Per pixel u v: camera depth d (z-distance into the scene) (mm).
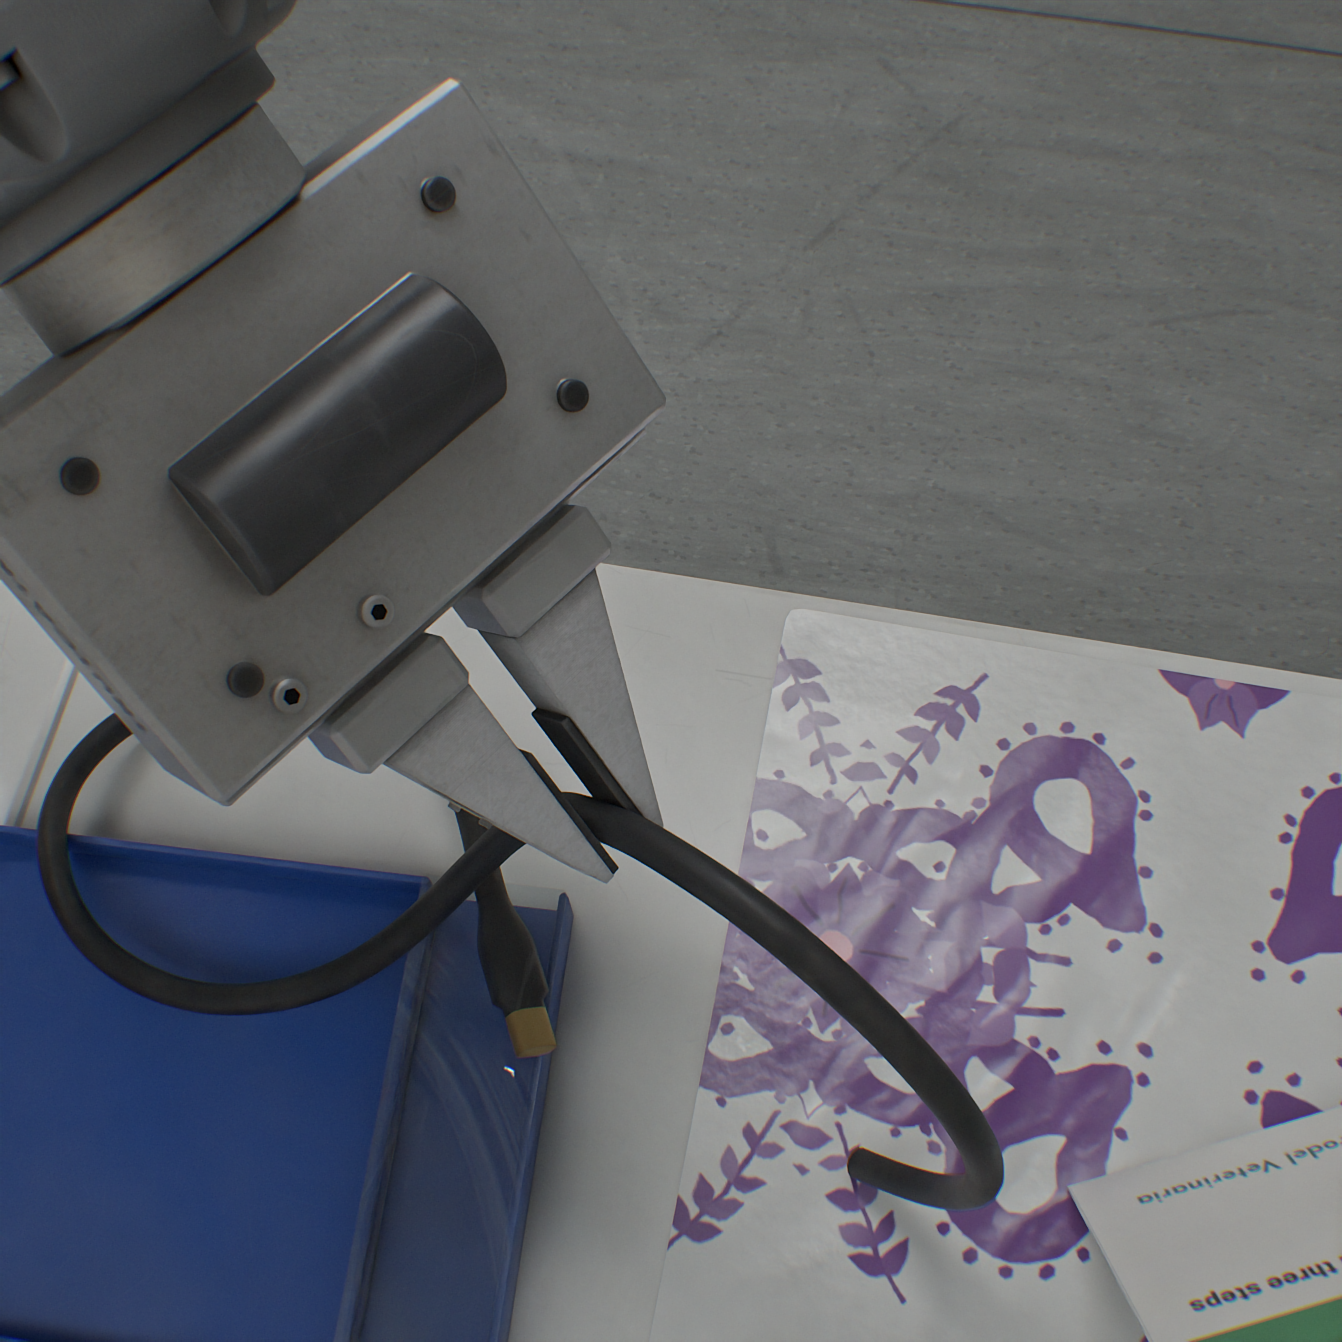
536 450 309
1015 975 439
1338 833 452
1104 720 470
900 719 473
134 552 274
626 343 317
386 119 298
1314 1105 420
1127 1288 366
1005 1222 412
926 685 477
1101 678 476
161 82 242
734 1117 426
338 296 287
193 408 276
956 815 460
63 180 248
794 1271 409
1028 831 457
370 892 449
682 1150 424
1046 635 484
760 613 491
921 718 473
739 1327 403
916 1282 406
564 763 472
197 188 263
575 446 313
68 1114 425
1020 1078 427
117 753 480
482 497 305
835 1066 431
